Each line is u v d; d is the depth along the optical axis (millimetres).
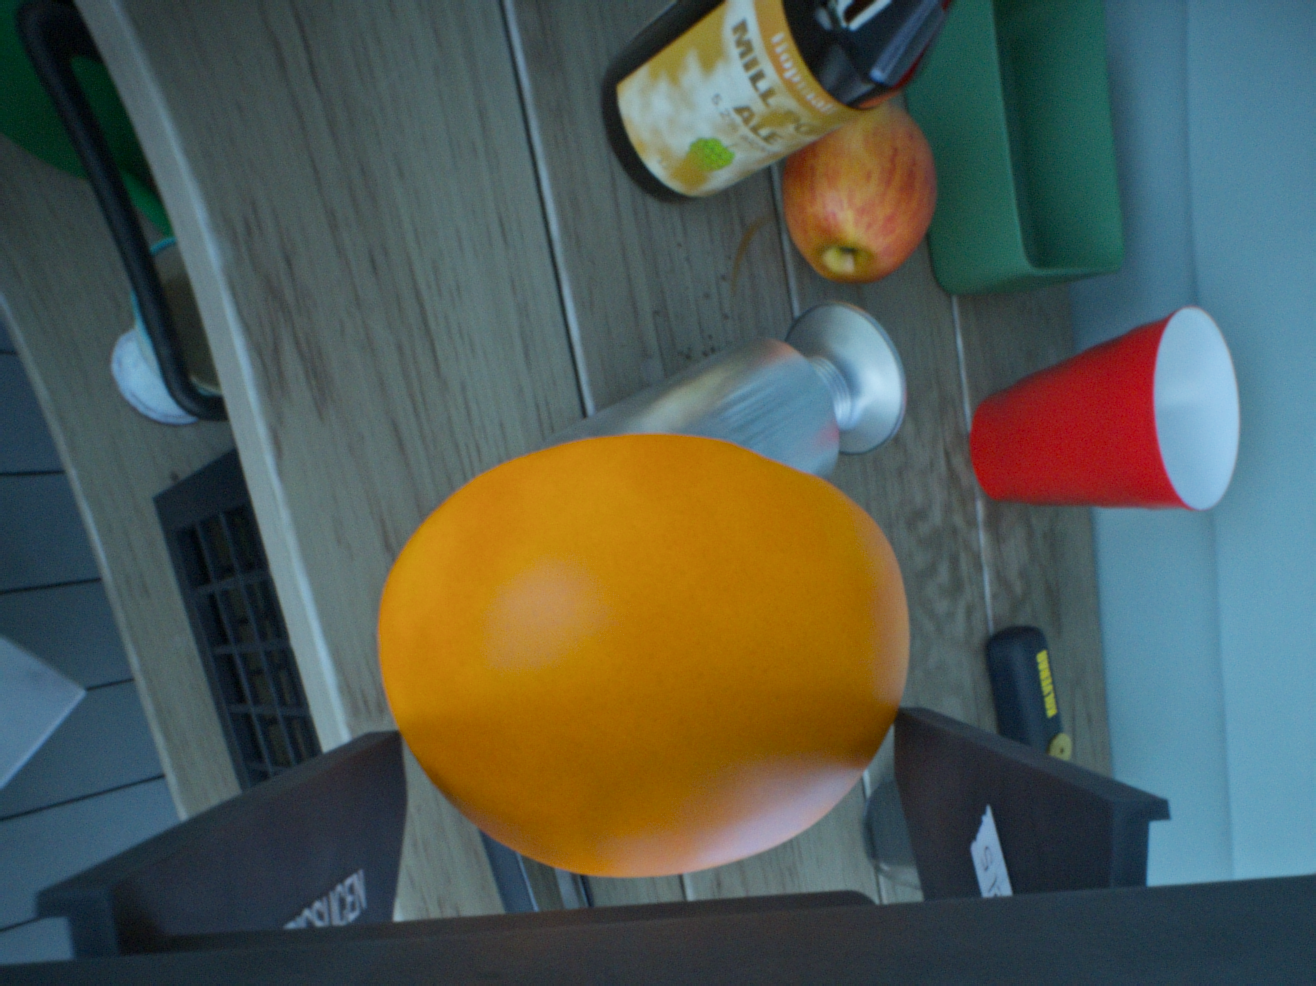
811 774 124
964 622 581
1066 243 578
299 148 320
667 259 421
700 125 366
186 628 781
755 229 452
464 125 357
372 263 339
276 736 833
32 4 344
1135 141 598
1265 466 598
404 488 352
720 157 378
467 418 366
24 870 896
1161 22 574
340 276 332
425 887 368
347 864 114
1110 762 732
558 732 110
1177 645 675
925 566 553
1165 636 678
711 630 108
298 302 323
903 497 536
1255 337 580
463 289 361
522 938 58
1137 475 498
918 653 554
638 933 58
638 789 117
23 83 637
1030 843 98
